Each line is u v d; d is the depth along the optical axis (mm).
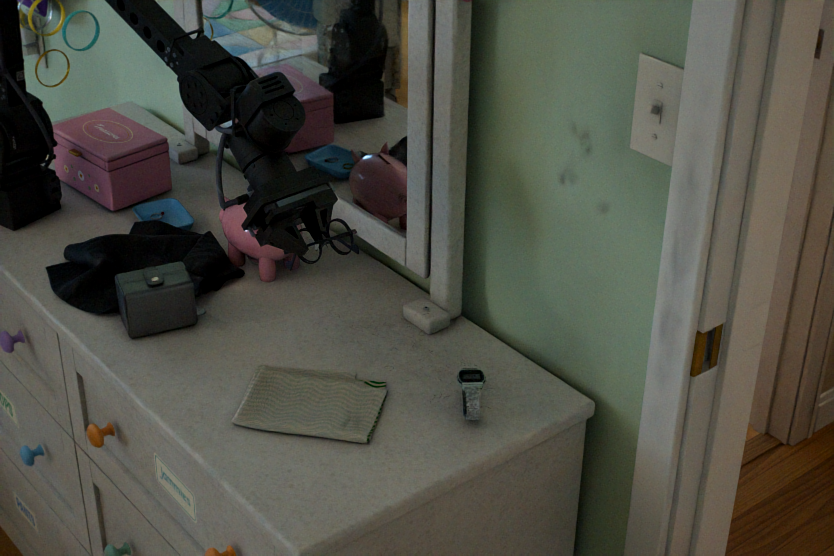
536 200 1621
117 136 2052
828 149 2504
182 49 1568
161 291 1709
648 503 1612
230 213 1854
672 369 1500
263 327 1759
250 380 1651
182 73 1574
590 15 1445
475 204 1724
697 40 1315
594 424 1672
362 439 1534
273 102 1494
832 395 2869
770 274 1505
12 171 1961
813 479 2740
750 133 1357
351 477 1487
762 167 1378
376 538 1468
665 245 1445
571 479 1680
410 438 1551
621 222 1511
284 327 1759
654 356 1518
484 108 1645
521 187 1637
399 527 1487
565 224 1592
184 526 1667
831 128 2483
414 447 1536
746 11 1274
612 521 1707
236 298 1823
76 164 2063
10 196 1960
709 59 1311
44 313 1795
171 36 1577
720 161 1355
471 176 1712
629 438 1625
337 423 1553
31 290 1836
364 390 1622
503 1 1552
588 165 1525
